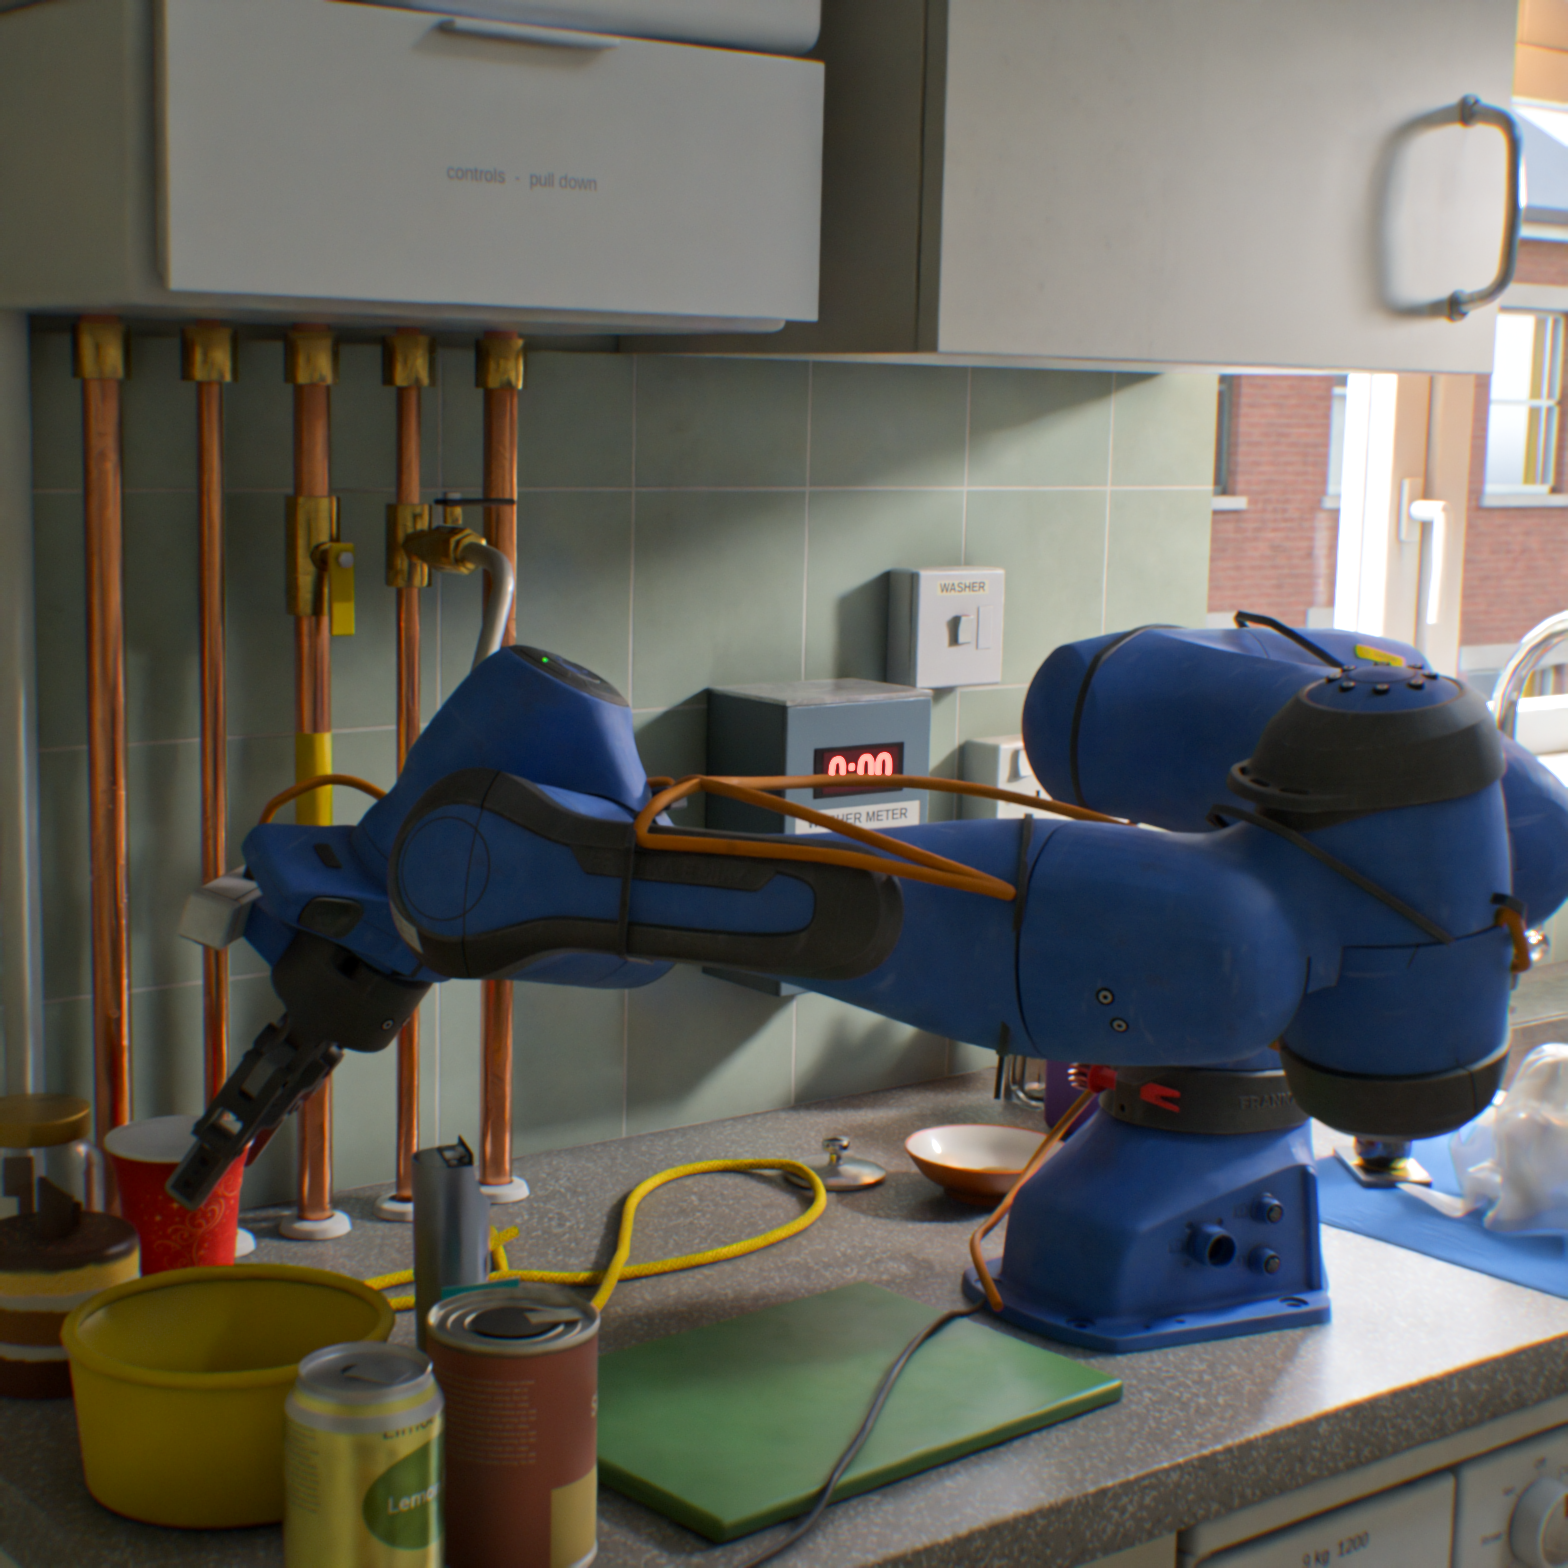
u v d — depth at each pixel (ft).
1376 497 8.154
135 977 5.145
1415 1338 4.777
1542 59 8.218
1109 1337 4.668
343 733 5.357
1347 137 5.471
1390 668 3.803
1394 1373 4.601
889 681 6.228
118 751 4.811
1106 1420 4.357
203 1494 3.830
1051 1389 4.383
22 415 4.682
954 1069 6.561
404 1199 5.350
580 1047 5.836
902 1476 4.090
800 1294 4.935
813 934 3.747
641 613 5.777
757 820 5.805
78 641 4.977
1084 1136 4.960
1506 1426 4.955
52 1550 3.889
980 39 4.817
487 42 4.272
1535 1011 7.394
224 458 5.111
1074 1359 4.632
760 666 6.004
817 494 6.038
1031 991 3.726
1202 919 3.627
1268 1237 4.865
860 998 3.818
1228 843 3.749
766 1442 4.132
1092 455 6.566
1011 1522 3.976
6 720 4.754
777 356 5.535
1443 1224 5.447
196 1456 3.814
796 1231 5.287
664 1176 5.600
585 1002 5.827
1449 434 8.186
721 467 5.858
